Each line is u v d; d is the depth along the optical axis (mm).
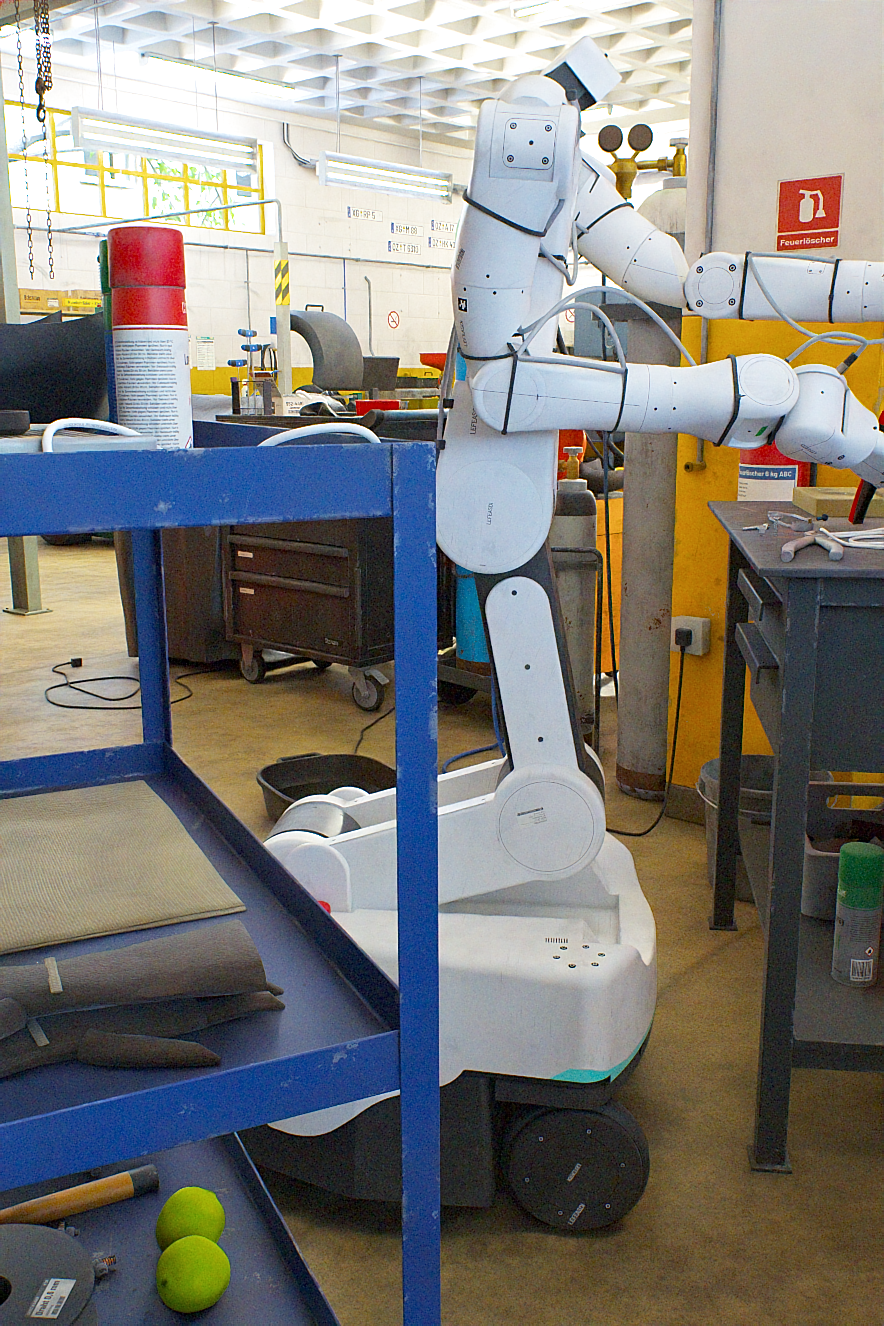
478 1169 1591
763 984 1735
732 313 1718
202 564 4687
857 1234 1631
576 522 3496
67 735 3960
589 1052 1541
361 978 1001
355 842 1711
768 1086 1740
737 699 2435
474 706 4283
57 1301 1160
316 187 12529
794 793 1646
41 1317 1141
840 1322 1479
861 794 2417
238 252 11911
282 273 8763
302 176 12373
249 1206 1379
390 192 10577
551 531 3536
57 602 6360
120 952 976
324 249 12721
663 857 2921
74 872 1253
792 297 1685
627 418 1482
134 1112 799
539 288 1570
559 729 1677
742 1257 1589
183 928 1133
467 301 1412
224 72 10448
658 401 1472
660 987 2296
